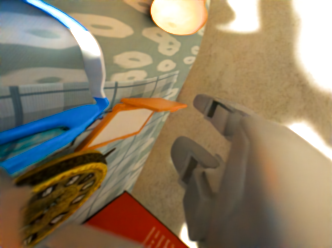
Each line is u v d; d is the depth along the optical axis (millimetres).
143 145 217
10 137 74
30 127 80
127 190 221
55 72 90
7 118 77
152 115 211
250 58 317
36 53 79
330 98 250
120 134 152
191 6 121
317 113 247
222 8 391
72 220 142
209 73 330
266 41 321
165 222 249
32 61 79
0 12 64
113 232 154
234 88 302
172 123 310
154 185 275
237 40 342
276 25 329
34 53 78
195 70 343
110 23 111
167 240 165
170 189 265
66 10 85
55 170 91
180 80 262
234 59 326
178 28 133
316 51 285
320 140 233
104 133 132
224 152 264
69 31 89
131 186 228
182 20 122
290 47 302
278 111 264
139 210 188
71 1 85
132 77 151
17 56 73
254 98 284
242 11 369
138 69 155
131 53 139
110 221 163
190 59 271
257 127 55
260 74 298
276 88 280
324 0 320
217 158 98
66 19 73
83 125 82
